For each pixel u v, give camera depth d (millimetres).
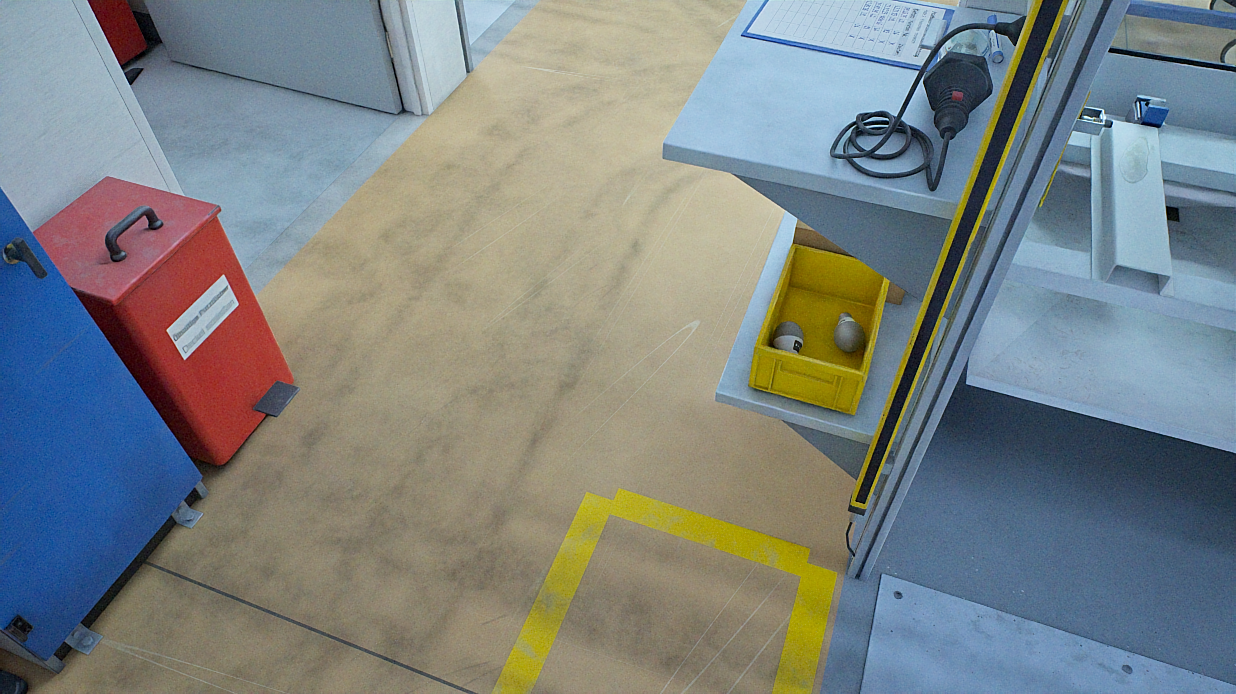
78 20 1621
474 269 2374
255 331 1881
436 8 2789
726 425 1990
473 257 2409
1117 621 1652
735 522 1811
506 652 1622
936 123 1144
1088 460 1911
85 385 1463
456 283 2335
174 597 1706
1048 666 1586
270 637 1647
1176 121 1936
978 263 1074
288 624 1665
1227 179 1783
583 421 2002
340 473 1908
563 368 2117
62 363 1408
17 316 1309
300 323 2235
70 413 1448
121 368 1527
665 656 1613
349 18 2692
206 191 2636
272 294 2313
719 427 1986
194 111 2954
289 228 2508
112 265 1551
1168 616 1658
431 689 1575
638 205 2565
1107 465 1902
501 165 2714
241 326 1833
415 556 1764
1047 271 1573
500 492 1869
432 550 1773
